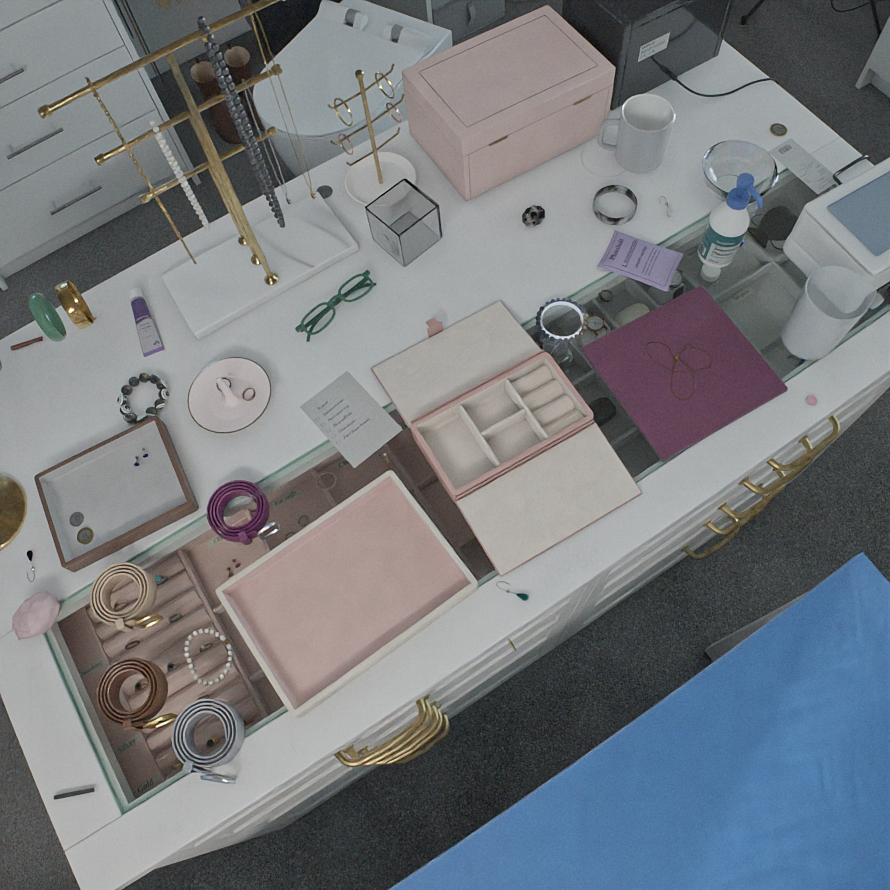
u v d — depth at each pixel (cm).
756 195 96.1
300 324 108.9
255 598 94.9
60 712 91.0
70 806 86.5
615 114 124.3
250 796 86.1
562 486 97.4
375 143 112.7
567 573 94.5
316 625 93.1
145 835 84.9
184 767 84.5
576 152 121.4
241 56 248.6
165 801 86.3
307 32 205.8
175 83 264.6
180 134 254.1
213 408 105.9
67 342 112.7
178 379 108.9
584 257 113.1
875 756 93.2
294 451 103.3
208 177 245.2
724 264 110.0
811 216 101.5
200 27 75.8
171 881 163.7
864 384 102.2
